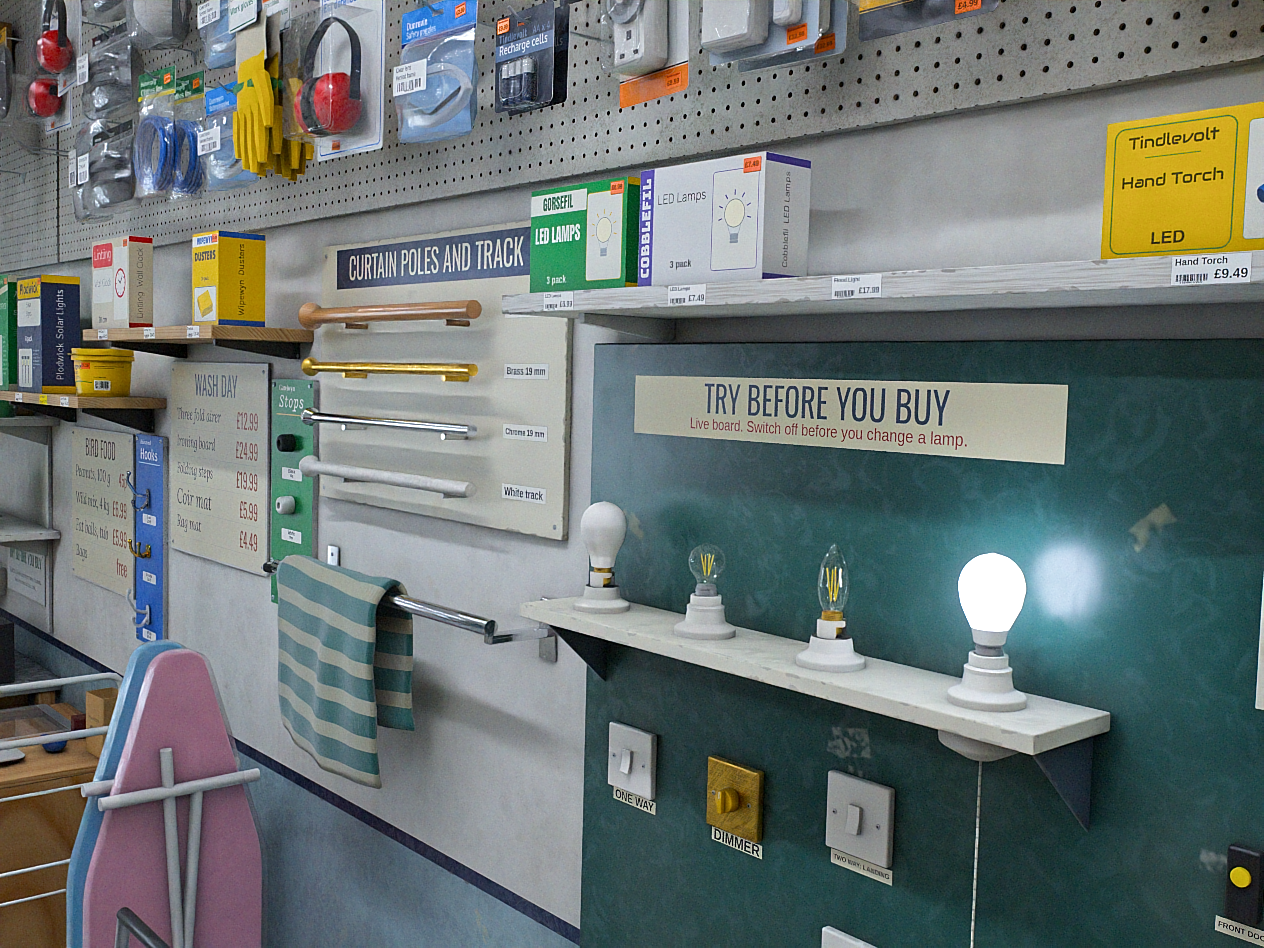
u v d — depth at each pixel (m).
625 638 1.479
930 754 1.313
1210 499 1.085
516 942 1.924
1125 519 1.144
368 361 2.198
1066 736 1.110
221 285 2.270
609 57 1.674
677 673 1.604
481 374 1.935
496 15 1.866
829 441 1.404
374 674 2.040
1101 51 1.150
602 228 1.483
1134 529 1.138
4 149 3.826
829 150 1.420
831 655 1.303
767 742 1.488
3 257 3.865
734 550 1.522
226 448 2.672
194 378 2.793
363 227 2.223
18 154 3.717
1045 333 1.222
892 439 1.339
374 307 2.071
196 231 2.734
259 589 2.586
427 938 2.121
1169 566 1.114
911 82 1.309
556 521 1.801
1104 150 1.172
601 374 1.704
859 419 1.372
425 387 2.058
